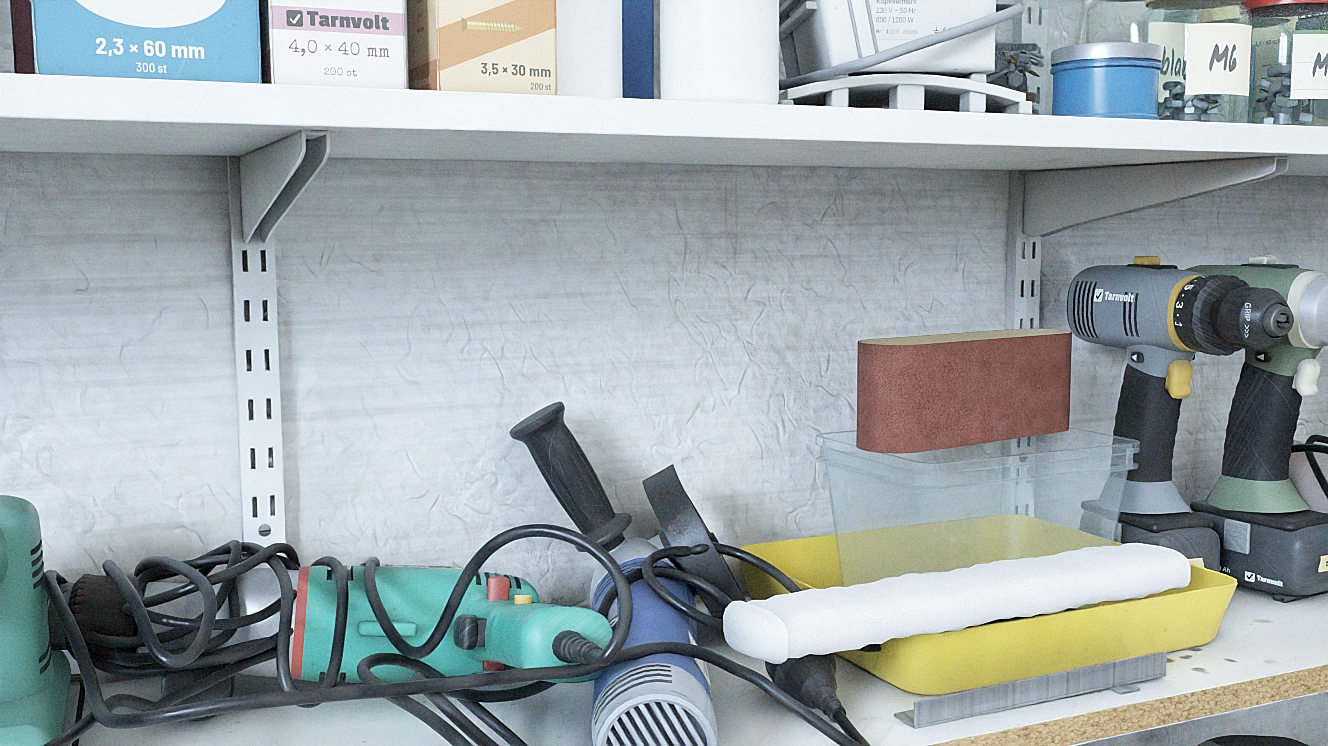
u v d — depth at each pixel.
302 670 0.769
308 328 0.865
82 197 0.800
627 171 0.948
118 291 0.814
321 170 0.858
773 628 0.700
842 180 1.024
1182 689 0.804
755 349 1.006
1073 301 1.058
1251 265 1.017
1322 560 0.983
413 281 0.891
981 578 0.792
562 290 0.936
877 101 0.838
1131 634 0.846
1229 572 1.022
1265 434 1.007
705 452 0.997
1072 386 1.142
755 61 0.683
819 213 1.018
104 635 0.741
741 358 1.002
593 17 0.681
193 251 0.830
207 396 0.842
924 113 0.714
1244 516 1.013
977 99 0.746
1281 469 1.013
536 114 0.623
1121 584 0.823
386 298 0.884
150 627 0.662
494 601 0.787
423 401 0.902
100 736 0.736
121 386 0.820
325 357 0.871
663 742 0.640
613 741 0.638
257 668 0.769
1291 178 1.227
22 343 0.794
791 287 1.014
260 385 0.844
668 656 0.683
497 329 0.919
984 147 0.755
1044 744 0.756
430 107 0.601
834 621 0.715
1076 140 0.760
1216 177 0.901
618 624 0.621
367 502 0.892
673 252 0.970
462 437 0.916
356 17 0.590
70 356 0.806
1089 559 0.841
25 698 0.679
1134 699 0.788
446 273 0.900
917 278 1.063
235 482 0.855
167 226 0.822
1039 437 1.132
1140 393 1.002
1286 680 0.836
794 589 0.825
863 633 0.723
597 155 0.827
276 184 0.680
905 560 1.043
